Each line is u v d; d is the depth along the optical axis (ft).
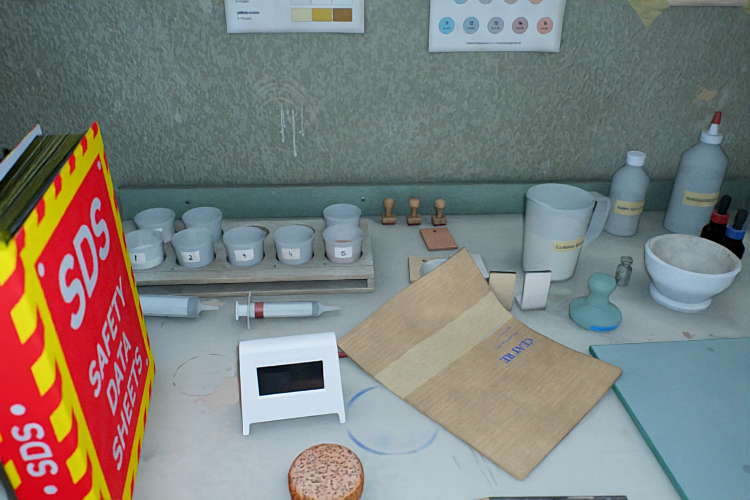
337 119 3.315
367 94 3.253
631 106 3.365
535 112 3.354
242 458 1.970
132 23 3.010
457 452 1.998
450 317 2.563
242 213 3.509
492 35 3.128
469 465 1.951
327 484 1.773
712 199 3.247
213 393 2.232
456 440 2.044
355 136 3.369
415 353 2.394
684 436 2.032
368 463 1.956
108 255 1.818
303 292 2.814
